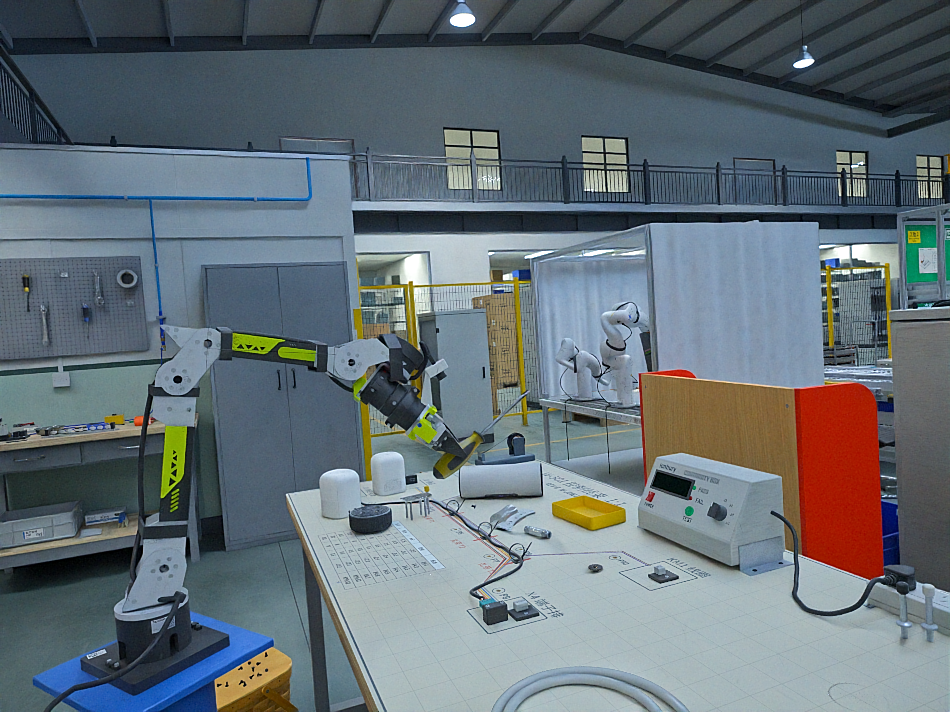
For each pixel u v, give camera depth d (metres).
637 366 5.075
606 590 1.036
